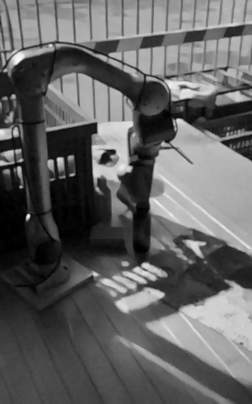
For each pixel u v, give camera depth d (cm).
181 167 152.2
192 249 112.4
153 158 105.1
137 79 83.7
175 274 104.5
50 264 94.4
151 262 108.1
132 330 90.6
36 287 96.0
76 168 109.3
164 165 151.9
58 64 77.1
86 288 100.9
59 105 121.5
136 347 86.9
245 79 250.4
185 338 88.8
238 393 78.5
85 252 111.8
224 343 87.7
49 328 91.1
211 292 99.4
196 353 85.7
